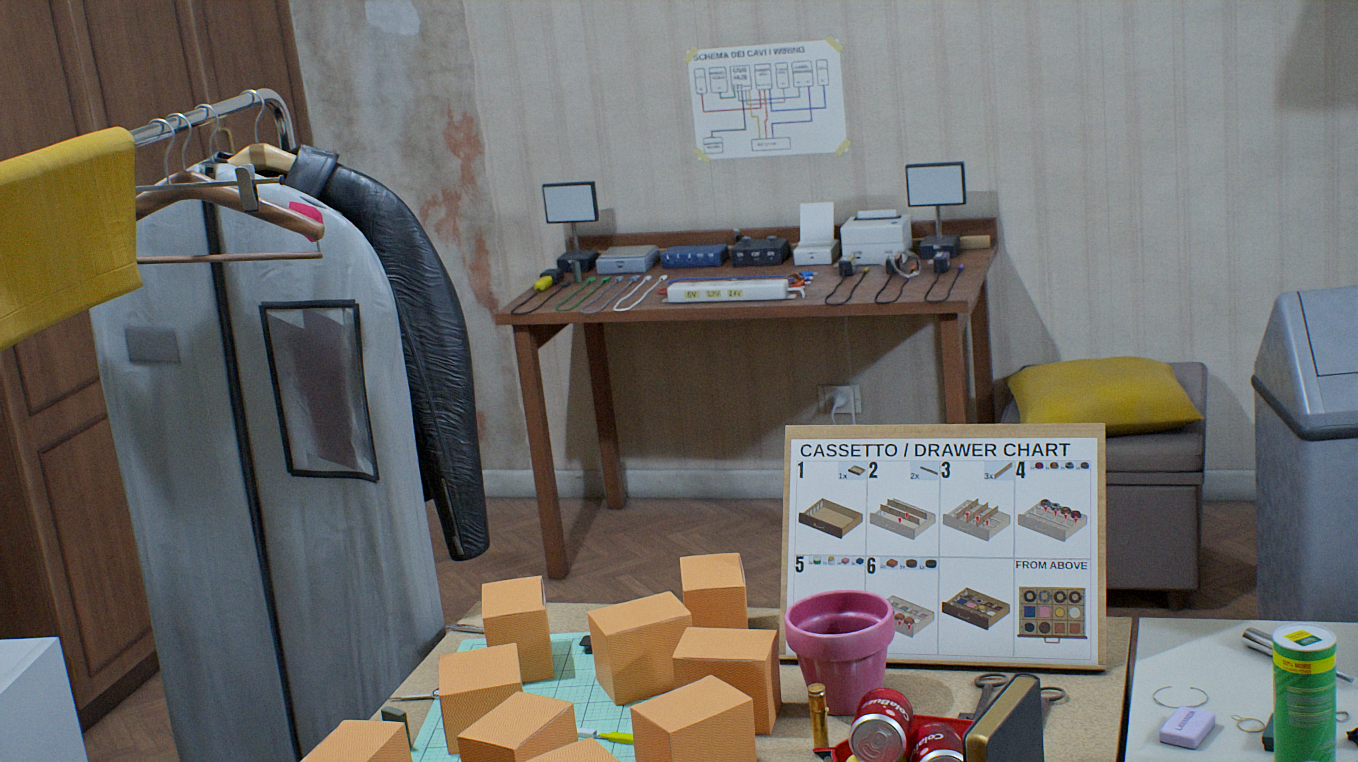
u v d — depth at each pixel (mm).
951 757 1980
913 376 4835
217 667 2828
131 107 4250
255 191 2428
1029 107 4515
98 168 2261
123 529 4194
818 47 4622
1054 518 2330
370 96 5037
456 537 2751
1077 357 4686
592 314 4359
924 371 4821
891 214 4534
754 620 2544
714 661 2201
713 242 4827
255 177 2534
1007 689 1815
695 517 4989
